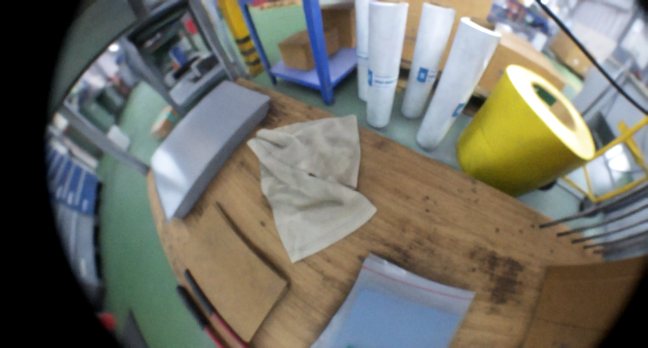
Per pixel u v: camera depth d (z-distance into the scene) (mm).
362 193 330
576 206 379
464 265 230
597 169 456
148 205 432
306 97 829
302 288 220
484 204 297
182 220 265
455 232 271
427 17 355
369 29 368
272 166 292
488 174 437
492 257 227
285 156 305
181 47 1613
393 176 349
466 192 318
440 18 335
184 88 710
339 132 400
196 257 210
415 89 574
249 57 917
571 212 373
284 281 214
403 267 242
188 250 214
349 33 833
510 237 243
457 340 138
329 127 414
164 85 691
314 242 271
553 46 2050
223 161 363
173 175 297
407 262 247
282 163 296
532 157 277
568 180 354
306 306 199
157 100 1112
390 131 685
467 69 304
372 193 329
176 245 222
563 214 383
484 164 443
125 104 1452
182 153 361
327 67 613
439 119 466
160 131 681
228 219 286
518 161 320
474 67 291
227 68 567
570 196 420
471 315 165
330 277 235
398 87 860
